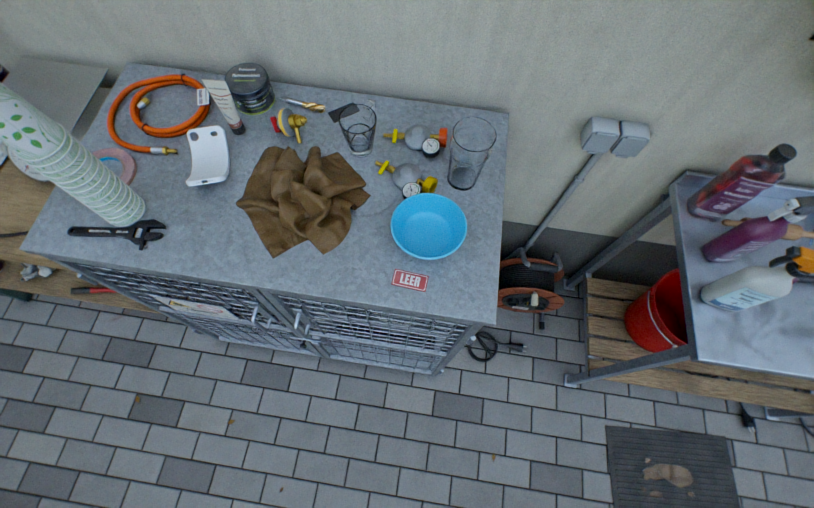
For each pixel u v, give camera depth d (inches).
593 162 42.95
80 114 37.63
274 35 35.55
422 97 39.49
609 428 63.27
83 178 27.49
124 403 63.49
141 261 31.80
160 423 62.52
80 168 26.83
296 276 31.56
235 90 35.30
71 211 33.42
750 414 64.61
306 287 31.22
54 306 69.43
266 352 67.03
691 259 40.55
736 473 61.26
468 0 30.02
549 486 60.12
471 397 64.86
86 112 41.17
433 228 33.02
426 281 31.48
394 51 35.13
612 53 32.11
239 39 36.54
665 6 28.24
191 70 41.01
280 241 32.59
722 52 30.64
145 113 37.59
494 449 61.93
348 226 33.19
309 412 63.49
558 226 57.94
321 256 32.26
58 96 38.41
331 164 35.60
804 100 33.28
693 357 37.33
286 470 60.28
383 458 61.14
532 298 59.14
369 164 35.82
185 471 59.95
